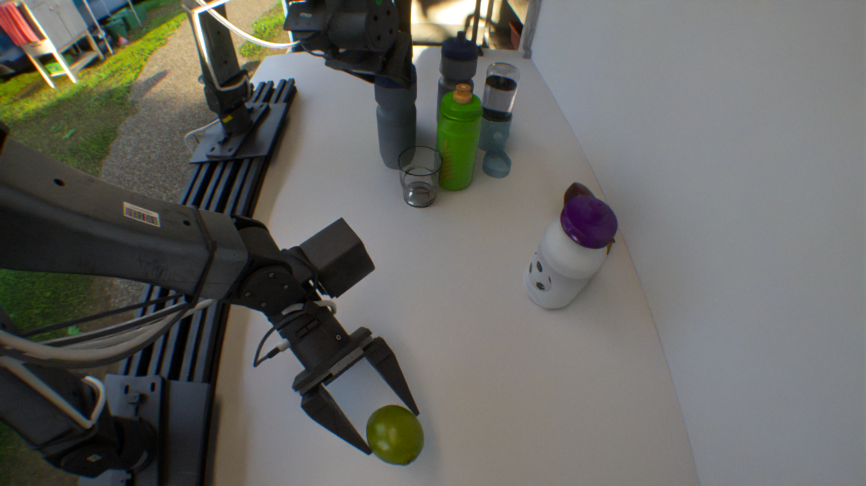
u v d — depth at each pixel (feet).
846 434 0.661
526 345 1.642
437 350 1.613
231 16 10.196
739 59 1.027
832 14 0.649
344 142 2.405
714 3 1.078
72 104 7.121
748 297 1.096
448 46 1.911
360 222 2.009
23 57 6.865
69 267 0.464
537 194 2.206
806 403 0.807
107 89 7.483
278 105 2.420
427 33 7.804
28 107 7.175
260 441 1.312
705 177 1.315
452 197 2.149
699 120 1.307
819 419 0.753
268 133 2.223
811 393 0.794
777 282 0.962
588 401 1.487
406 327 1.670
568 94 2.627
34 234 0.387
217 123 2.298
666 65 1.462
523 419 1.440
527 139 2.526
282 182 2.167
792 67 0.817
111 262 0.527
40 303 3.825
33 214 0.373
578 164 2.408
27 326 3.602
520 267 1.891
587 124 2.382
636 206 1.880
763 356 1.005
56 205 0.409
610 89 2.017
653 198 1.714
